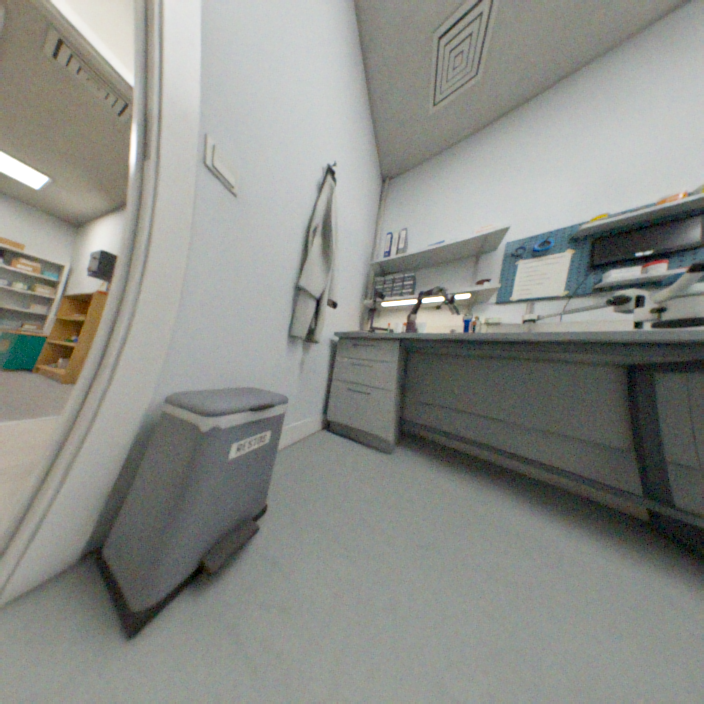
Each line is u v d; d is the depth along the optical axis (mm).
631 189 1236
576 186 1331
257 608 399
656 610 608
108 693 334
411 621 417
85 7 1279
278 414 561
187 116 566
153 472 447
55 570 456
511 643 436
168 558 388
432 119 1613
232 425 439
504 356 1218
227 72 670
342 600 421
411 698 347
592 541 783
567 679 421
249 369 734
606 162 1301
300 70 933
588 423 1091
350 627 392
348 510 617
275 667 347
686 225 1107
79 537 468
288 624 384
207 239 599
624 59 1374
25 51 1901
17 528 449
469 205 1584
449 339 934
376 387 1077
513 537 683
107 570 441
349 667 356
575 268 1238
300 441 1032
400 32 1341
